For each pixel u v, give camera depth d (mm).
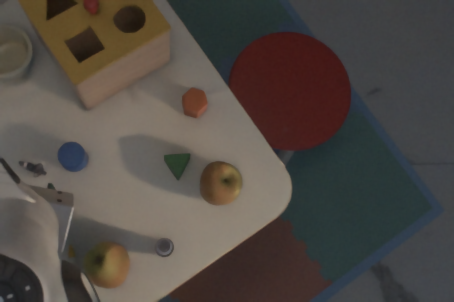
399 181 1463
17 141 890
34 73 918
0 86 907
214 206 898
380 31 1563
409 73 1542
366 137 1481
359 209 1435
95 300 536
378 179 1458
